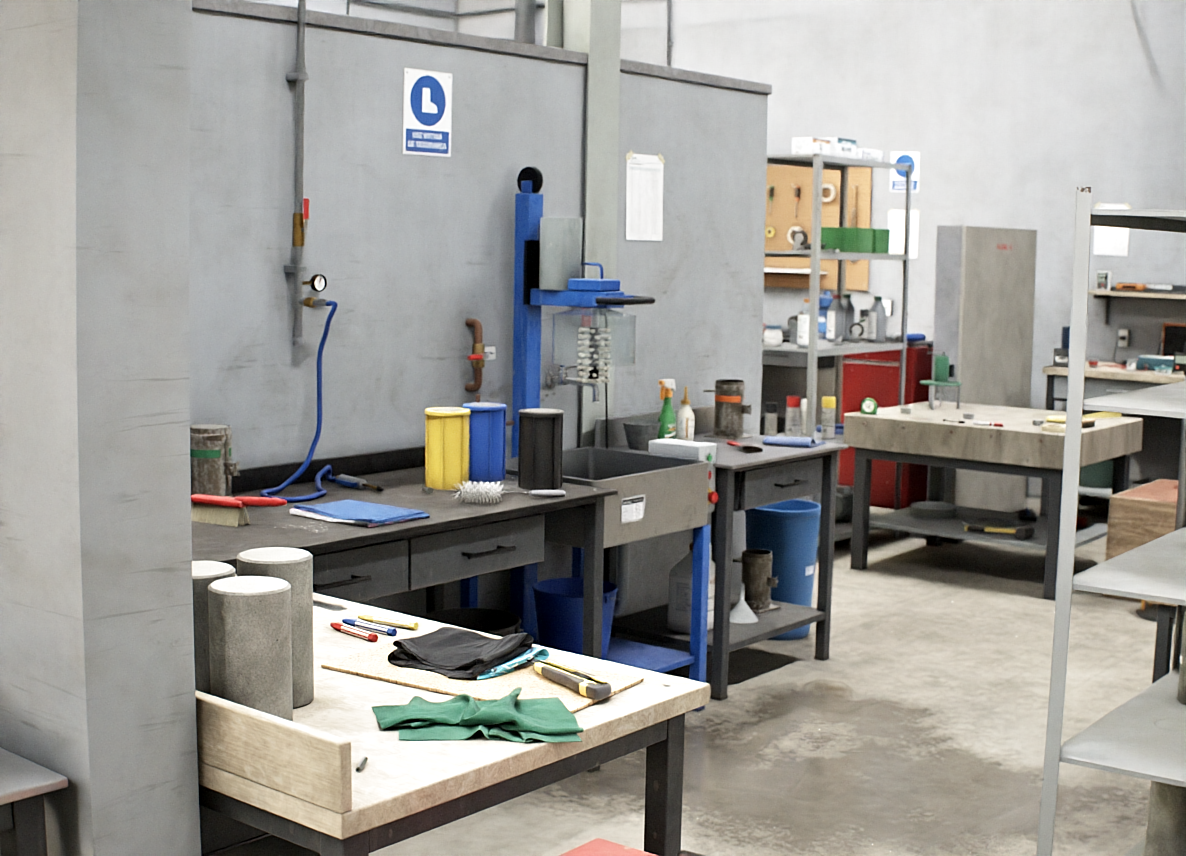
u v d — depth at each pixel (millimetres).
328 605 2635
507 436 5051
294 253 4292
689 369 5813
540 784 1972
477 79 4799
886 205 9899
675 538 5834
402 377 4660
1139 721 3171
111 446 1685
